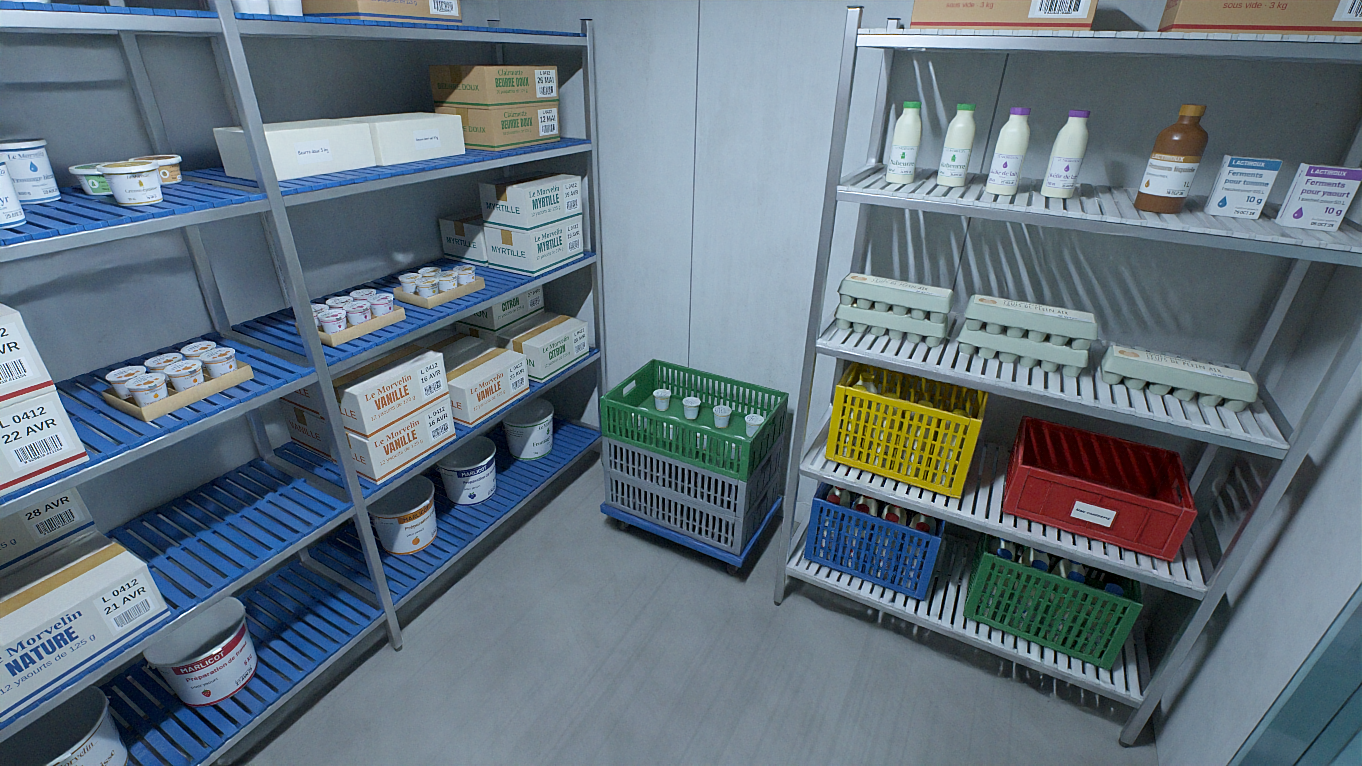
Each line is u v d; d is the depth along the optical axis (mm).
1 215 1020
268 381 1441
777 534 2533
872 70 1805
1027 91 1647
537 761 1696
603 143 2337
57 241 1034
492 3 2288
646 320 2576
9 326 1010
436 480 2480
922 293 1650
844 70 1405
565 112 2362
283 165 1433
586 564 2362
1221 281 1607
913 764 1707
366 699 1846
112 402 1310
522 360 2209
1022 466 1633
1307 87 1388
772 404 2443
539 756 1708
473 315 2381
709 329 2444
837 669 1974
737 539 2166
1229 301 1616
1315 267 1505
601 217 2477
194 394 1344
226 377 1397
